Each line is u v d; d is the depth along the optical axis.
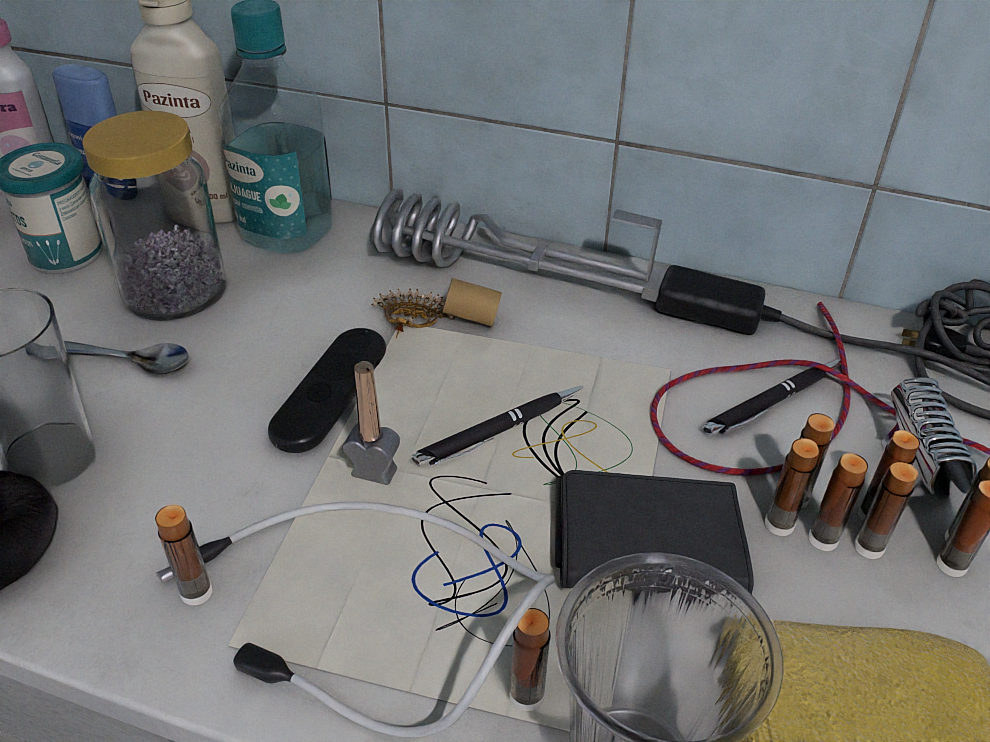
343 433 0.630
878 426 0.643
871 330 0.724
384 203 0.766
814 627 0.499
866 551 0.554
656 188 0.751
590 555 0.532
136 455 0.613
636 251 0.795
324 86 0.789
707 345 0.707
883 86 0.642
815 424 0.547
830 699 0.463
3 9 0.845
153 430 0.630
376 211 0.844
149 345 0.698
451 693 0.487
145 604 0.526
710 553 0.537
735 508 0.565
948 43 0.609
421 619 0.521
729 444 0.628
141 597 0.529
